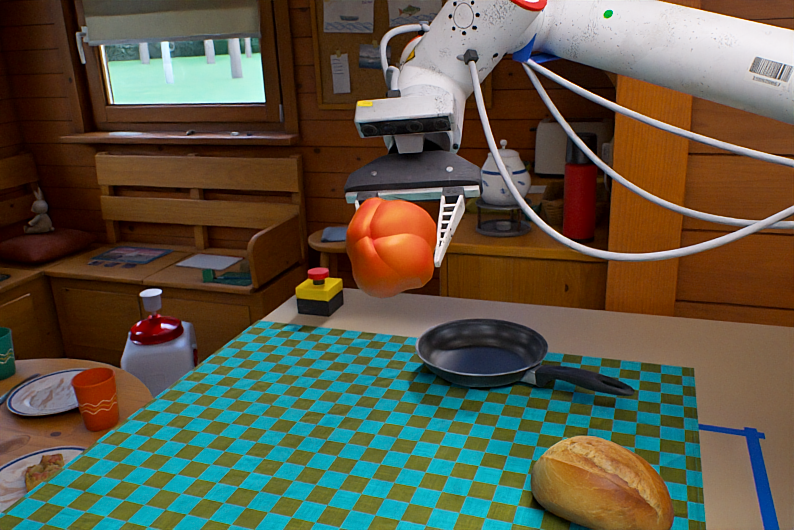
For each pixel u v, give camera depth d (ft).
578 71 8.287
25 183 11.410
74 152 11.263
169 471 2.896
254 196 10.361
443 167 2.137
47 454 3.905
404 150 2.151
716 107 4.960
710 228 5.224
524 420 3.137
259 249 8.952
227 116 10.204
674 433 2.984
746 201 5.083
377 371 3.652
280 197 10.214
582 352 3.757
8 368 4.913
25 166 11.405
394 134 2.117
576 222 5.605
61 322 10.474
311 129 9.707
